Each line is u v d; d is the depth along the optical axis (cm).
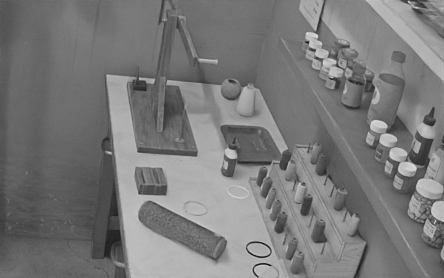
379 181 144.2
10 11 260.4
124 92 260.9
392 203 137.5
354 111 171.1
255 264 187.7
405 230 129.9
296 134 240.0
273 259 190.9
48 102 278.2
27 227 301.0
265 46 280.4
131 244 186.2
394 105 161.9
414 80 166.7
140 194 206.7
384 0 143.0
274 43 270.1
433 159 142.4
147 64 278.0
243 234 198.6
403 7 144.3
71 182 294.9
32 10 261.6
